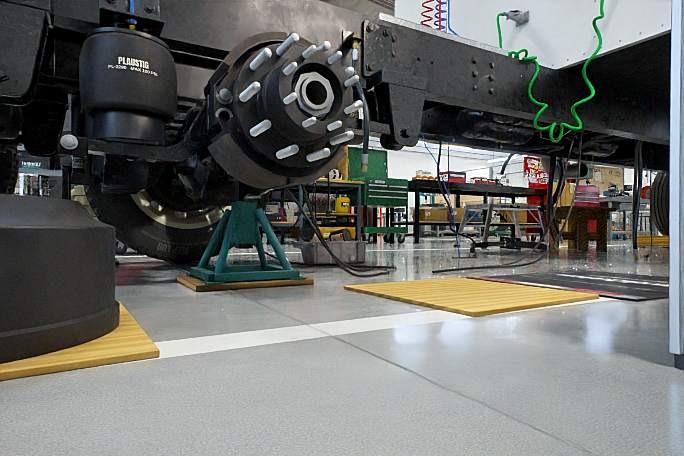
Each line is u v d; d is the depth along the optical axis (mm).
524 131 3100
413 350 687
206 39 1498
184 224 2488
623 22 2196
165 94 1337
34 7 1163
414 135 1789
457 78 2070
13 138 1851
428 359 639
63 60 2024
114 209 2289
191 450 374
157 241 2391
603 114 2654
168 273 1890
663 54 2729
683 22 604
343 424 424
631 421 438
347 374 571
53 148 2024
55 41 2010
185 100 2286
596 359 646
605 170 10213
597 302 1165
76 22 1335
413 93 1786
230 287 1370
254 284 1409
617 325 882
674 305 608
